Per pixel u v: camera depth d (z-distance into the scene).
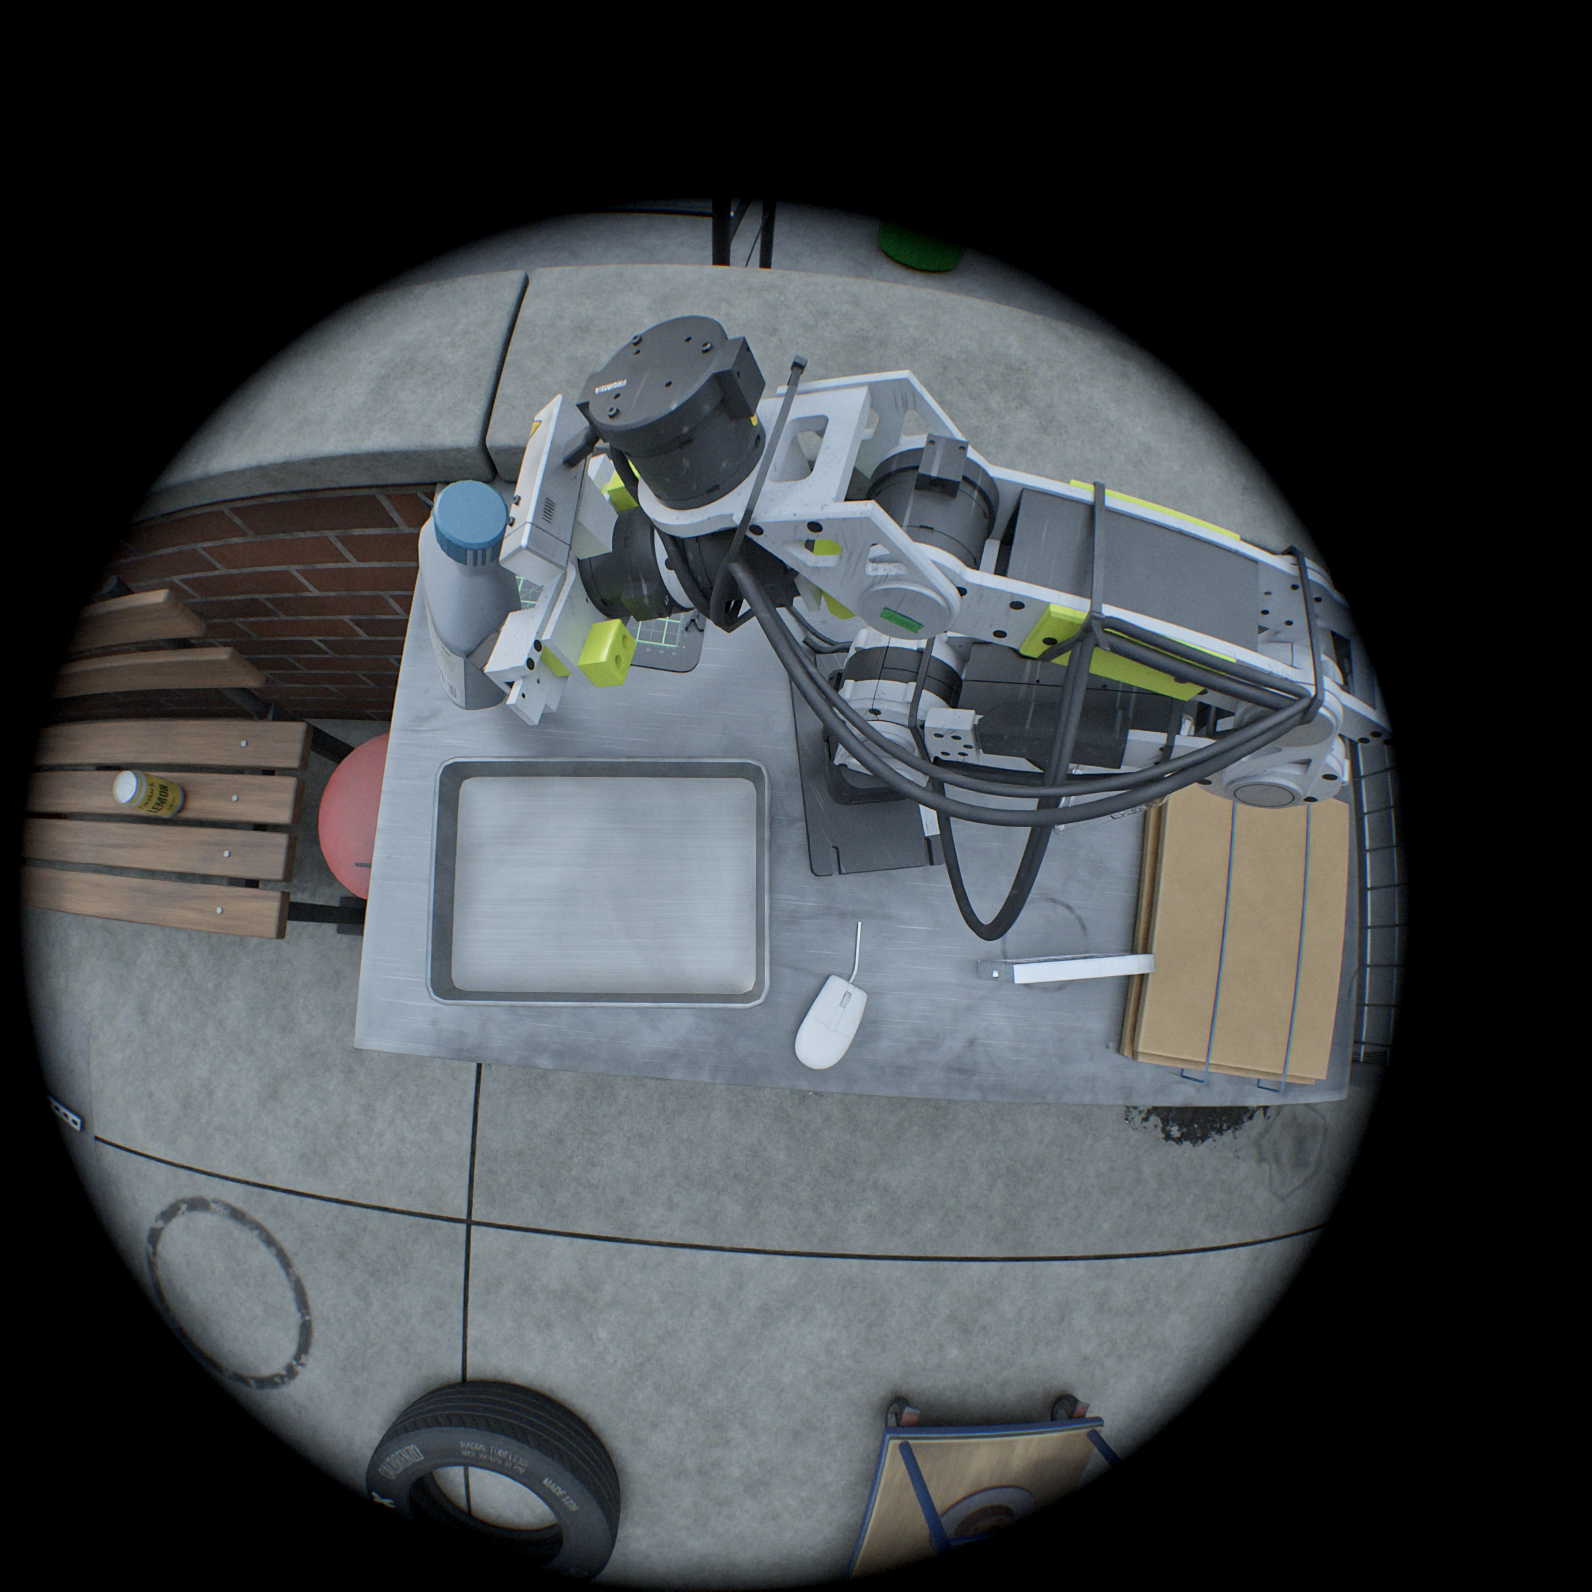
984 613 0.258
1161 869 0.530
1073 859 0.561
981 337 0.544
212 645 1.029
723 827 0.559
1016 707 0.350
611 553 0.312
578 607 0.327
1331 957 0.522
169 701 1.333
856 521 0.218
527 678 0.325
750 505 0.227
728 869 0.556
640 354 0.218
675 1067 0.546
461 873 0.554
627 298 0.547
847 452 0.224
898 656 0.384
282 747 0.995
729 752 0.569
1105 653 0.247
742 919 0.552
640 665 0.573
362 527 0.698
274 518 0.669
